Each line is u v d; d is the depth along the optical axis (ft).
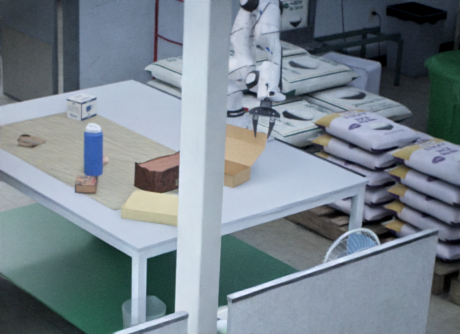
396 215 21.865
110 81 27.689
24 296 20.342
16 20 28.188
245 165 18.080
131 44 27.667
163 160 17.807
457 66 24.831
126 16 27.286
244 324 11.127
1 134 19.467
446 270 20.926
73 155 18.752
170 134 19.774
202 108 9.936
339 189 17.988
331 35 30.747
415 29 31.745
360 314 12.156
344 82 25.686
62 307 18.405
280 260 21.981
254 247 20.591
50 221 21.215
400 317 12.600
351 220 18.631
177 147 19.250
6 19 28.532
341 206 22.815
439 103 25.208
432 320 20.160
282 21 28.900
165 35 28.178
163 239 16.135
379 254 11.987
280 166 18.689
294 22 29.088
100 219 16.635
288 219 23.571
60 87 30.452
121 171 18.235
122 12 27.177
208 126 9.992
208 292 10.723
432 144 21.467
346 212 22.784
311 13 30.497
